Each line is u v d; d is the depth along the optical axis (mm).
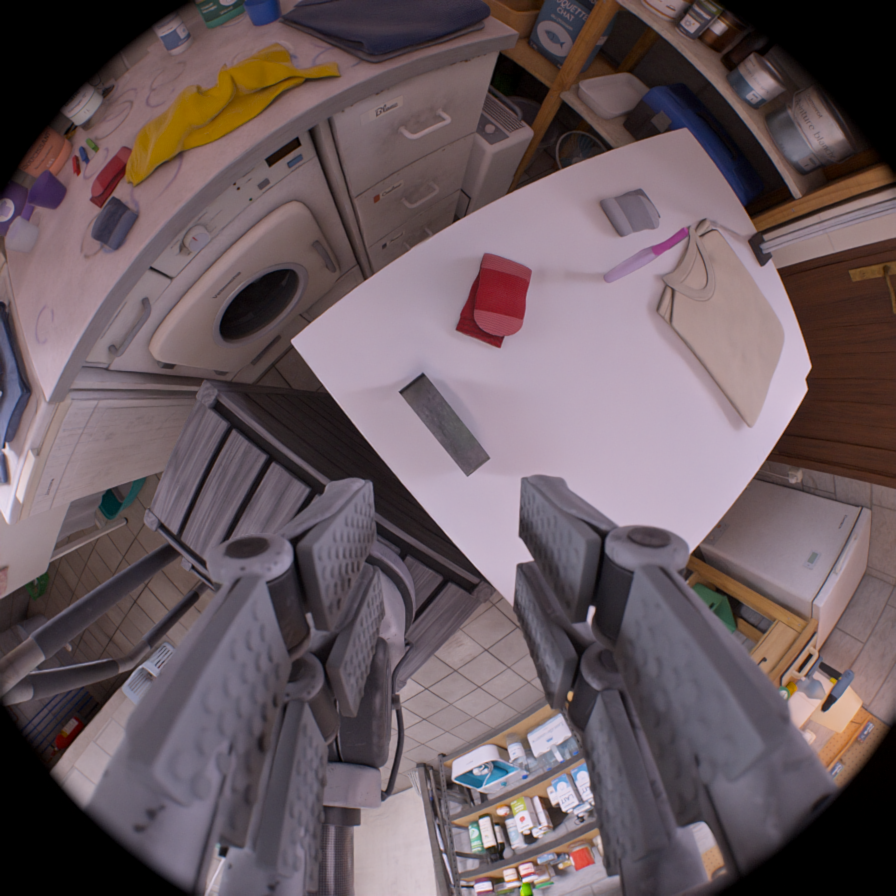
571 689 68
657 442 420
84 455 468
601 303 383
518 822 925
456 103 443
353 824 135
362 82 278
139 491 1113
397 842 1153
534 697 1535
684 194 375
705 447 435
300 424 509
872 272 361
